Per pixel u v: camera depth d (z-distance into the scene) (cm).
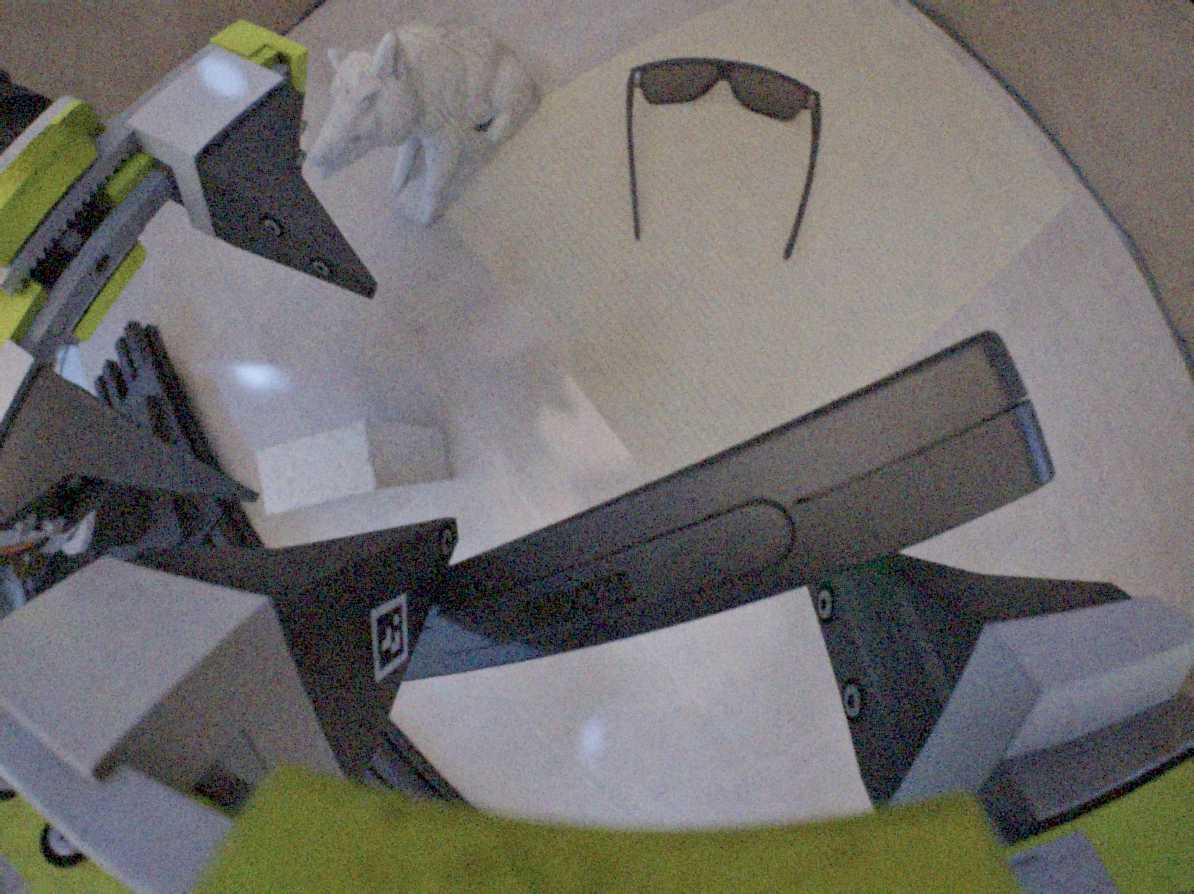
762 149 32.1
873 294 31.4
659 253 33.0
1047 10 19.1
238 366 36.6
